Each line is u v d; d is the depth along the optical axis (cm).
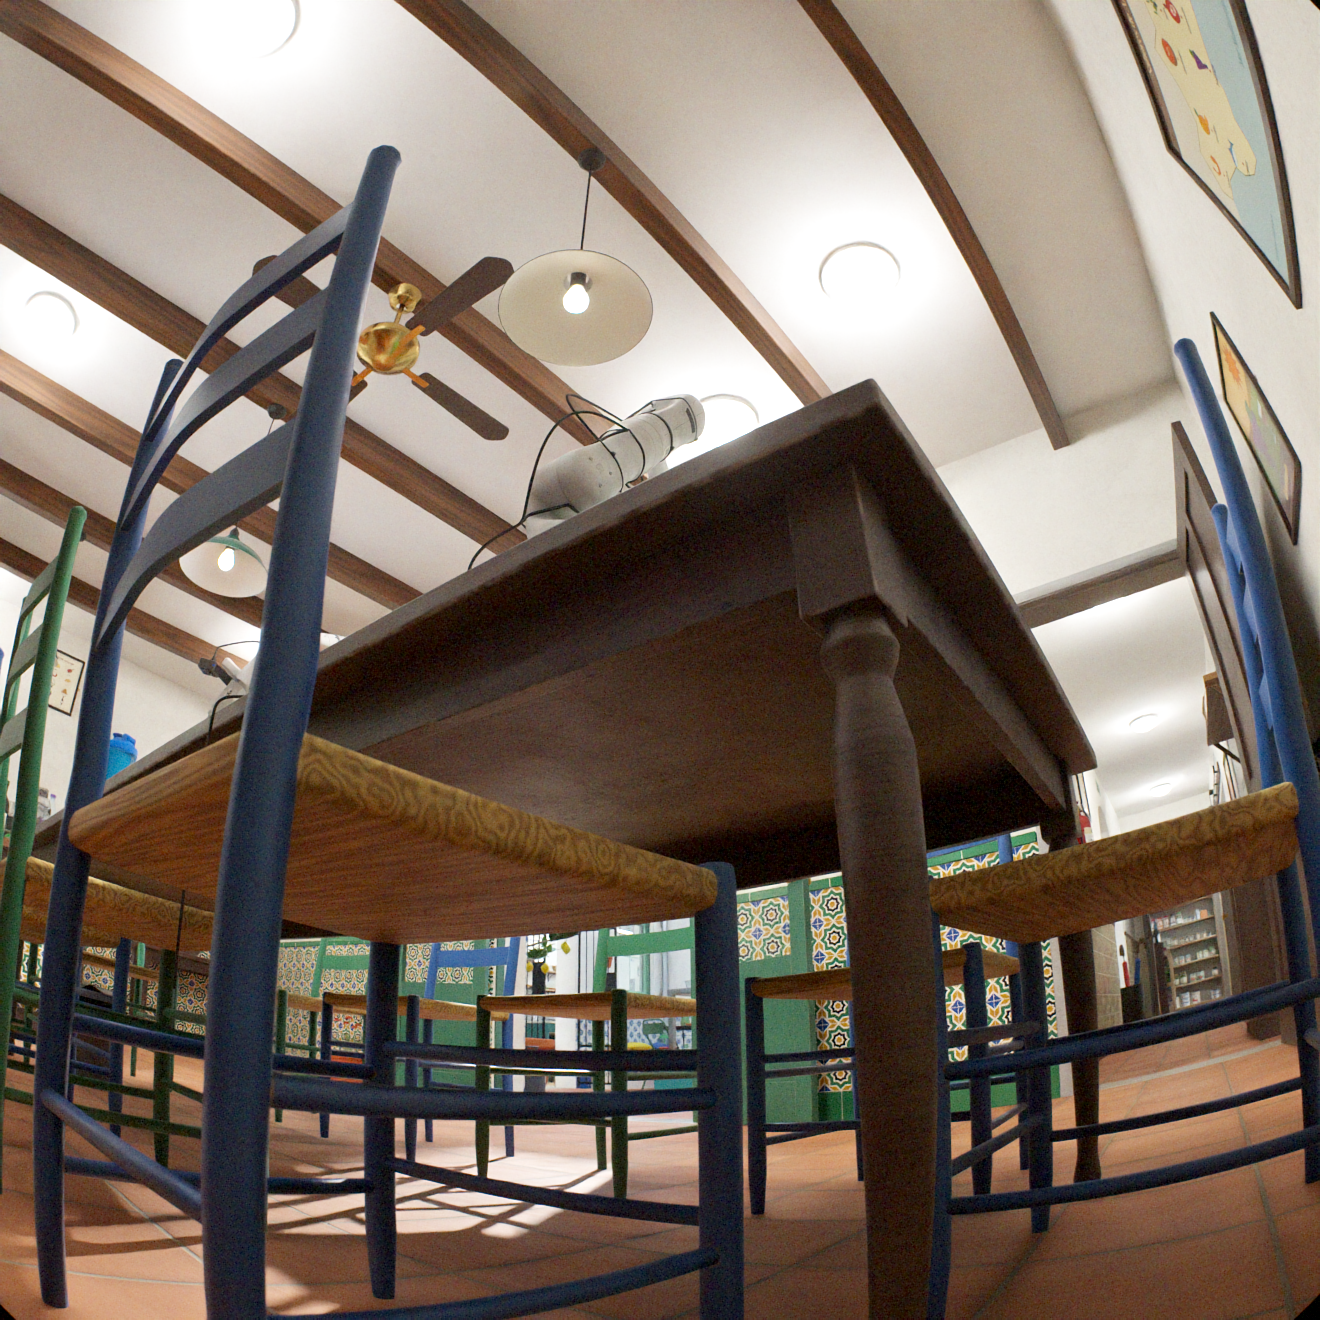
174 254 259.8
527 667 77.4
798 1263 82.8
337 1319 26.7
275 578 39.8
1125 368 320.3
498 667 80.1
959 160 239.1
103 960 221.2
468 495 410.3
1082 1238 69.0
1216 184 134.0
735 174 252.5
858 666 55.8
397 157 56.2
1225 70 90.7
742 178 253.9
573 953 890.1
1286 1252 39.4
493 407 355.9
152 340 297.6
